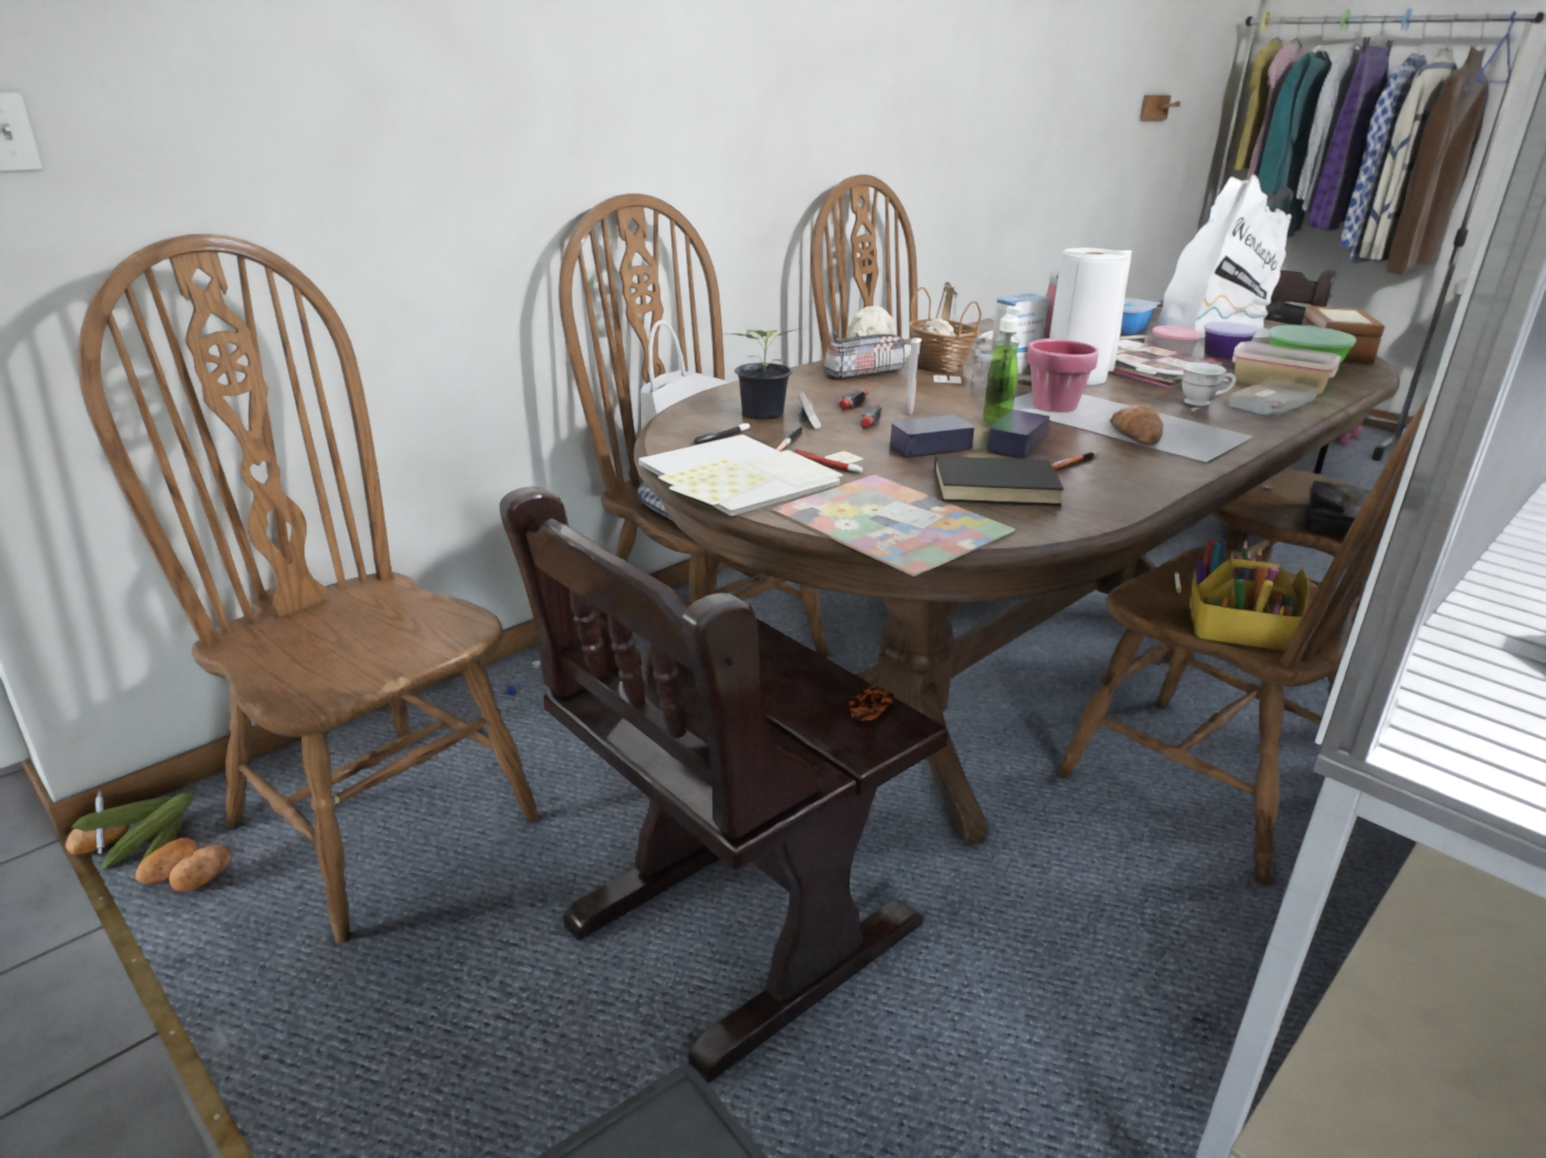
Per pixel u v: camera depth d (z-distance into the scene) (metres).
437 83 2.032
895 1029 1.640
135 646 1.993
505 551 2.539
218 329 1.903
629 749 1.507
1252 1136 1.243
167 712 2.081
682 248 2.605
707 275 2.536
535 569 1.485
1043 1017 1.667
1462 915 1.578
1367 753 0.953
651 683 1.668
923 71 3.011
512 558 2.561
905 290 3.303
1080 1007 1.686
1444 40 3.937
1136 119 3.945
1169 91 4.049
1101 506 1.662
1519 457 1.322
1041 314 2.339
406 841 2.012
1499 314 0.784
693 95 2.470
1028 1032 1.640
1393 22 3.804
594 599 1.359
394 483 2.263
